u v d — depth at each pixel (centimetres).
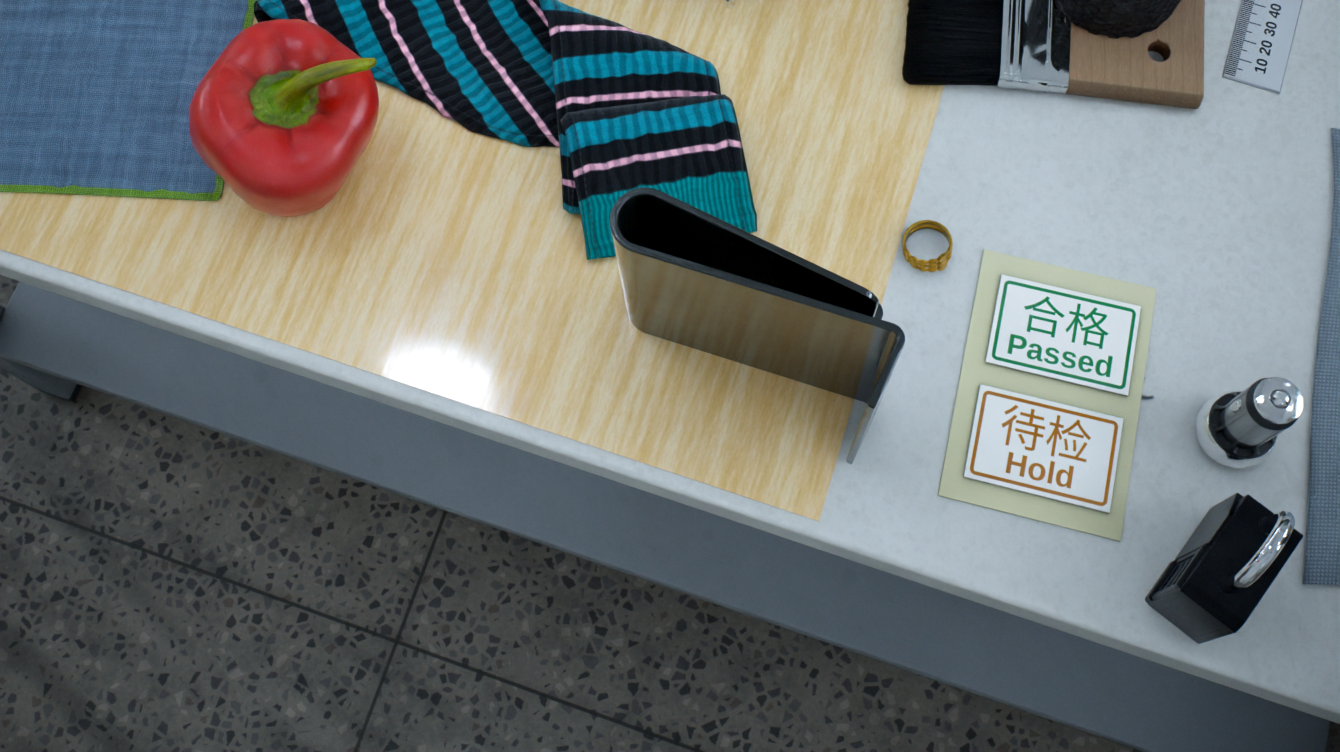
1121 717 115.6
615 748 135.2
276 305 70.3
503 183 72.1
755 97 73.1
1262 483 65.2
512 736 136.0
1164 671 116.7
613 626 139.1
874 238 70.1
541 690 137.3
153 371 129.5
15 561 143.9
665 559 121.6
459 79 73.7
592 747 135.3
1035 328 68.0
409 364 69.0
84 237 72.1
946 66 72.0
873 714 135.2
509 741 135.8
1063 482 65.4
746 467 66.5
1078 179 70.8
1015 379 67.3
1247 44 72.8
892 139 71.9
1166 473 65.6
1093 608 63.7
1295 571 63.8
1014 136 71.8
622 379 68.2
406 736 136.4
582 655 138.2
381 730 136.7
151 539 144.1
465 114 73.0
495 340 69.2
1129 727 115.3
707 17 74.8
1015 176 71.0
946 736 134.2
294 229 71.7
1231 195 70.1
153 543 143.9
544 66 73.6
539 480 124.5
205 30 75.8
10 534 144.9
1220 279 68.7
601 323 69.3
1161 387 67.0
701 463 66.7
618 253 60.1
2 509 145.8
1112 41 72.1
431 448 125.9
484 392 68.3
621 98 72.2
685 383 68.0
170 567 143.0
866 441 66.7
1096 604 63.7
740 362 68.0
